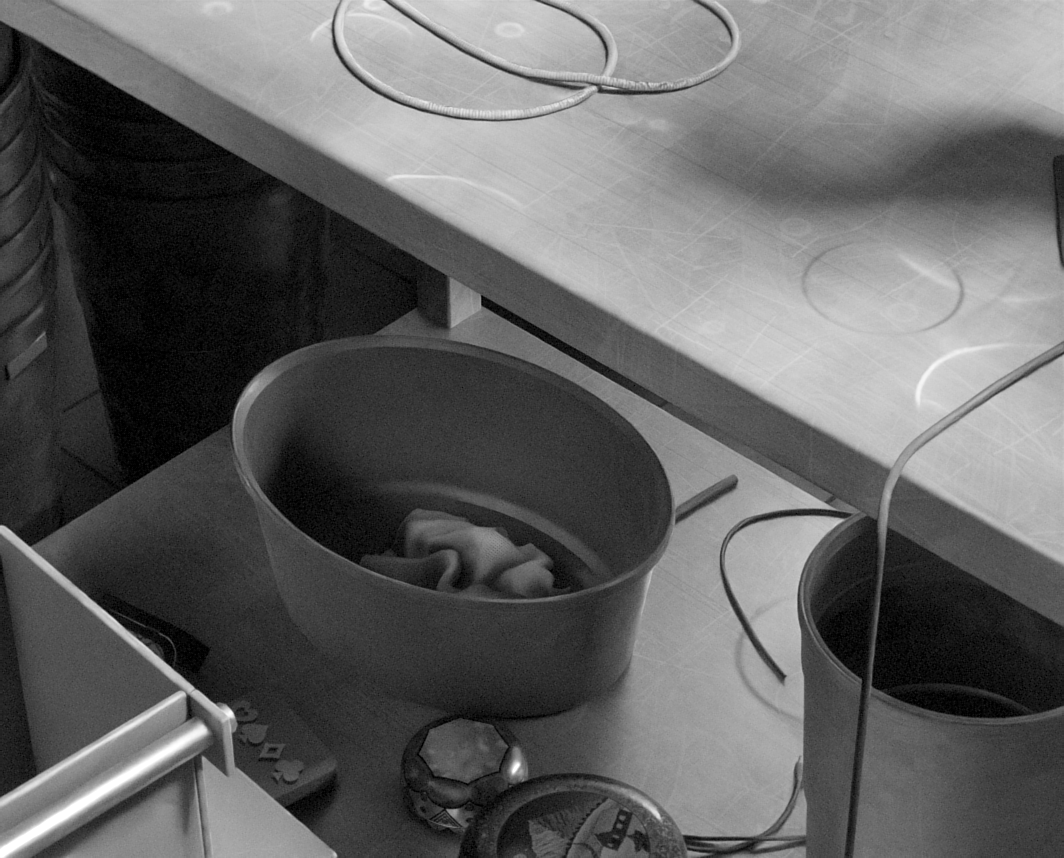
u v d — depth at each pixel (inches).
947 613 69.14
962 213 54.12
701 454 88.94
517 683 78.60
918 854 64.49
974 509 47.54
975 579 68.38
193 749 59.41
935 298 52.02
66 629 63.28
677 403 51.83
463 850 72.26
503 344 93.38
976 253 53.11
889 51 58.67
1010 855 64.41
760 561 85.04
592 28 59.42
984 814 63.24
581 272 52.69
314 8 60.10
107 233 90.52
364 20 59.71
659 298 52.05
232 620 83.12
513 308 54.02
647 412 90.58
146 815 60.72
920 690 70.50
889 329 51.29
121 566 84.98
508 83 57.77
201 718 59.72
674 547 85.54
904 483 48.39
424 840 76.37
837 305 51.86
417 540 84.14
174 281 91.21
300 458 85.42
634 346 51.91
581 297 52.37
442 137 56.23
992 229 53.71
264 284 92.32
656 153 55.76
